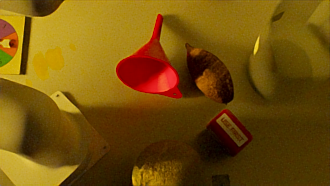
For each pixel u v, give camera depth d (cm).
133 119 89.6
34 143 62.2
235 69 91.8
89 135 81.4
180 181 78.4
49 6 49.8
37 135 61.7
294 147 89.3
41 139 62.3
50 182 79.8
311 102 90.9
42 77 90.7
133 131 89.2
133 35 92.6
